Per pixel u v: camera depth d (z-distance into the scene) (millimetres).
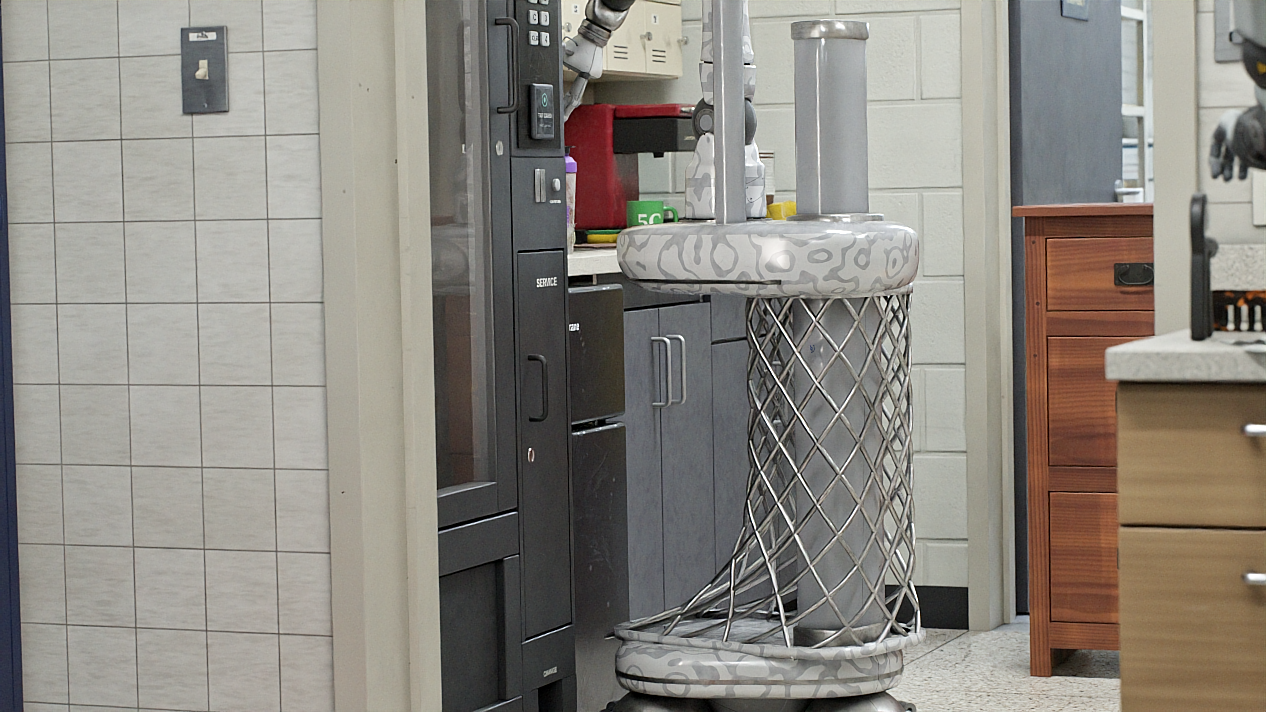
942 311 6770
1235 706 2923
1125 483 2951
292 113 3879
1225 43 3407
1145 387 2938
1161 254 3442
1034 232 6066
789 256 4730
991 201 6763
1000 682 6065
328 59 3841
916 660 6369
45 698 4080
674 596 5909
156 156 3961
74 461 4039
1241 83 3407
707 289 4850
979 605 6766
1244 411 2902
